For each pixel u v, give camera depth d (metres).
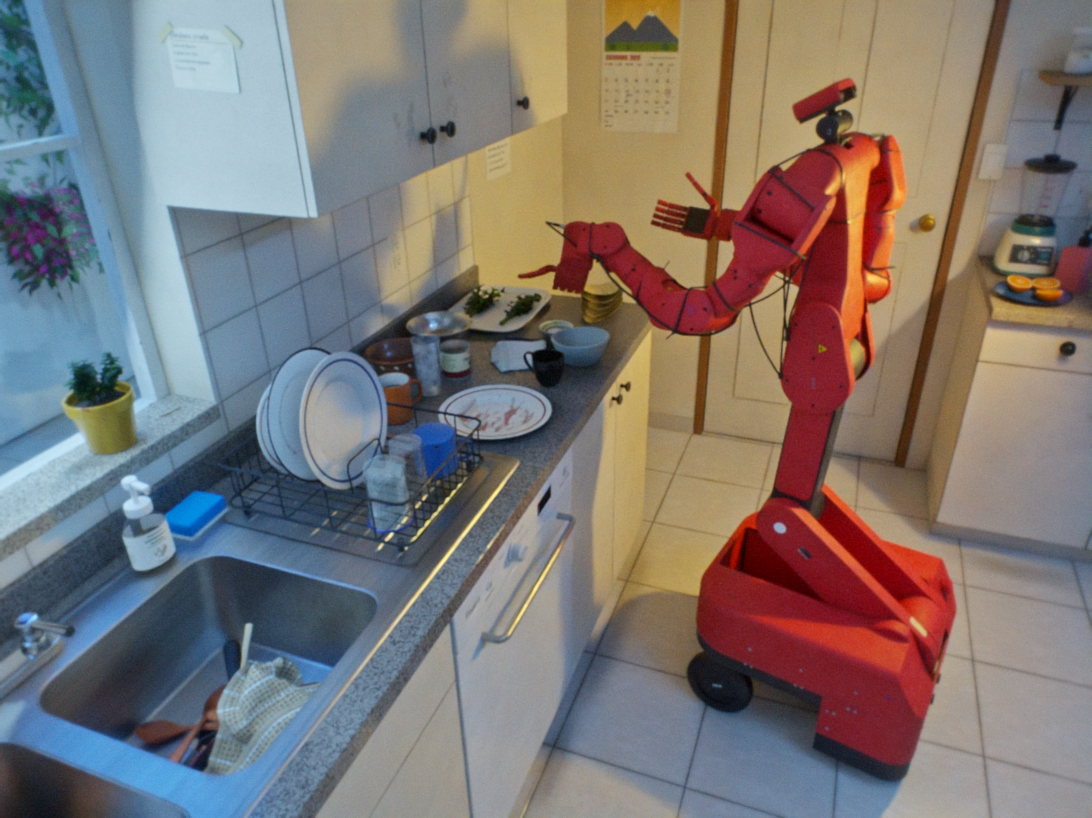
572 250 1.789
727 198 3.027
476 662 1.459
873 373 3.123
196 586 1.375
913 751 1.890
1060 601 2.532
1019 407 2.471
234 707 1.228
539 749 2.084
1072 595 2.555
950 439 2.715
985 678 2.262
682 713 2.176
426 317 2.181
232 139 1.251
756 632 1.963
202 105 1.242
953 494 2.677
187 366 1.548
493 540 1.399
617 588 2.631
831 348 1.712
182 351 1.534
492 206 2.629
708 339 3.288
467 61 1.640
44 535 1.258
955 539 2.821
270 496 1.540
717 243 3.114
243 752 1.204
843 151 1.588
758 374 3.298
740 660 2.030
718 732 2.119
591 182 3.170
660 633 2.445
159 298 1.491
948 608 2.111
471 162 2.440
